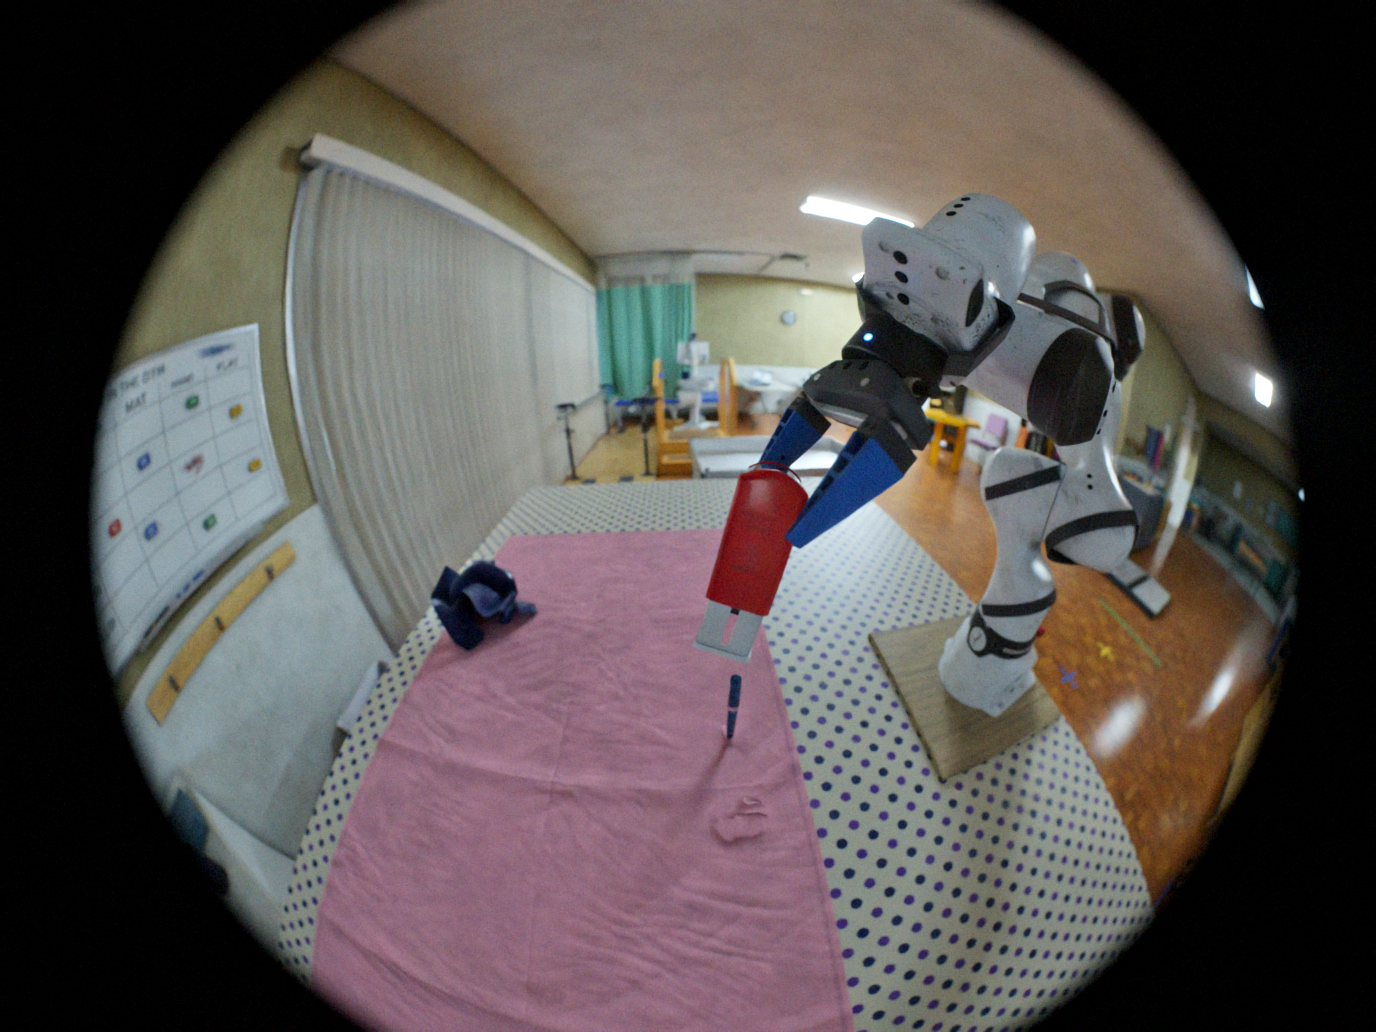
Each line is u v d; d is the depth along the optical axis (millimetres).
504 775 354
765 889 240
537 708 468
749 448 2125
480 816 293
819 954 153
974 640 410
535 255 2296
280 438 567
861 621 633
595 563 834
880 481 160
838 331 6528
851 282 5613
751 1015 90
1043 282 195
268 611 502
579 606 692
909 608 652
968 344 140
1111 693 851
